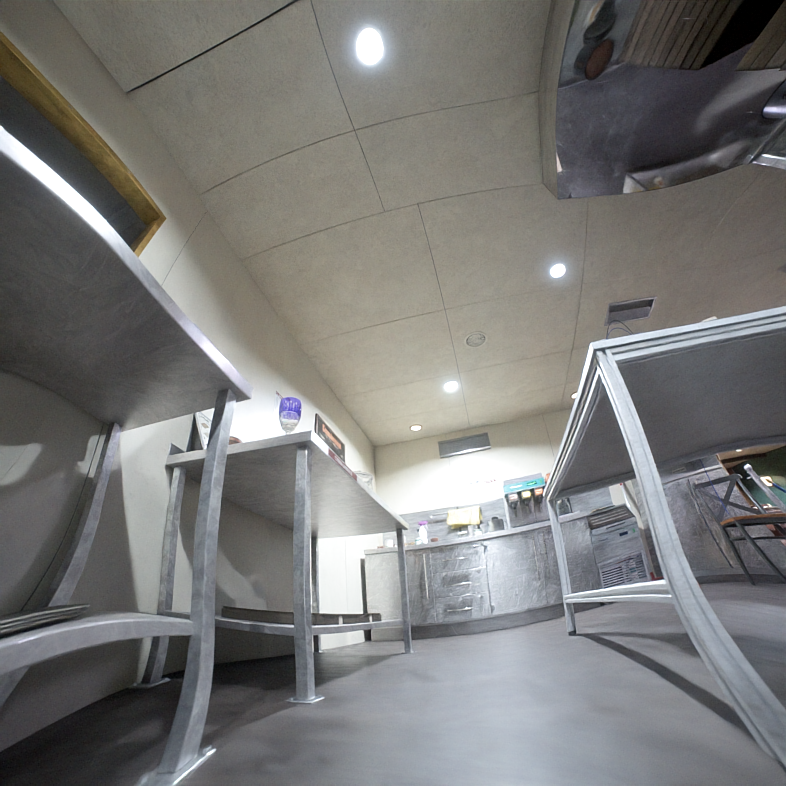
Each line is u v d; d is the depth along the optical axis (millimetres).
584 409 1029
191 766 474
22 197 434
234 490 1566
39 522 764
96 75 1188
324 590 2424
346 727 581
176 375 853
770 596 1722
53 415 846
